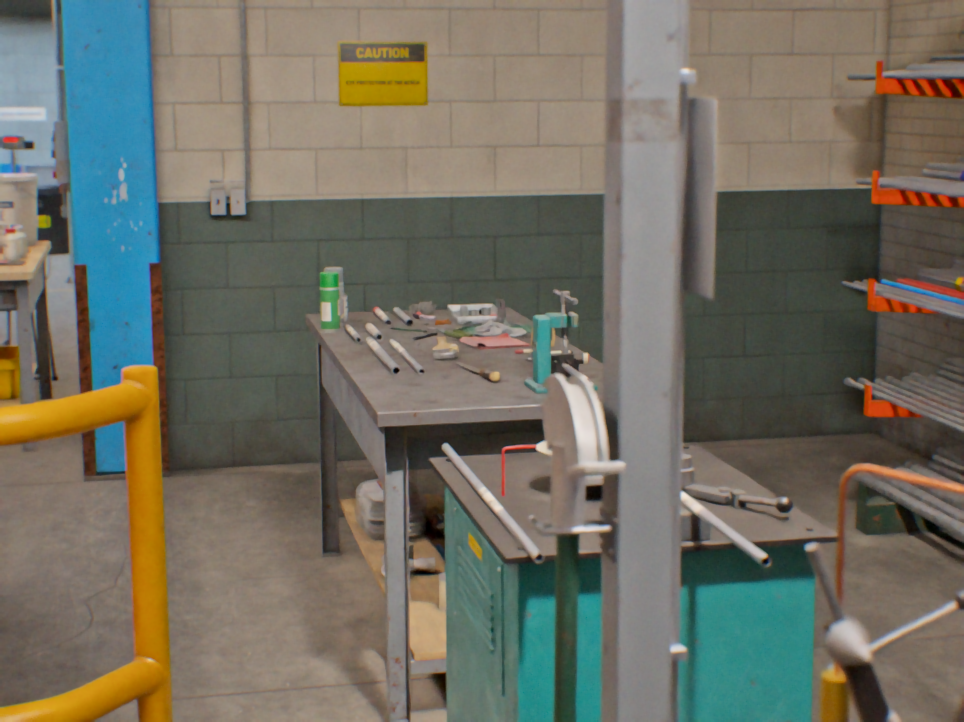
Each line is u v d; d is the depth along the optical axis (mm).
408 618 4271
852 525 6243
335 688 4586
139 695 3637
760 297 7653
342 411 5169
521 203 7336
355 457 7372
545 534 2188
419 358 4874
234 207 7018
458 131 7221
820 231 7661
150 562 3647
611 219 2161
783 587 2978
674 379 2174
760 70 7466
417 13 7096
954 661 4780
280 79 7021
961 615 5190
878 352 7789
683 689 2970
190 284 7087
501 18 7177
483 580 3149
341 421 7330
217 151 7016
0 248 8404
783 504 3029
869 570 5668
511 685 2953
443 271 7313
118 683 3574
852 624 1846
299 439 7304
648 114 2104
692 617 2950
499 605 3015
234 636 5024
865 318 7783
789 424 7793
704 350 7639
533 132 7293
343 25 7039
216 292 7116
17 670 4749
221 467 7245
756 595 2969
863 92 7589
